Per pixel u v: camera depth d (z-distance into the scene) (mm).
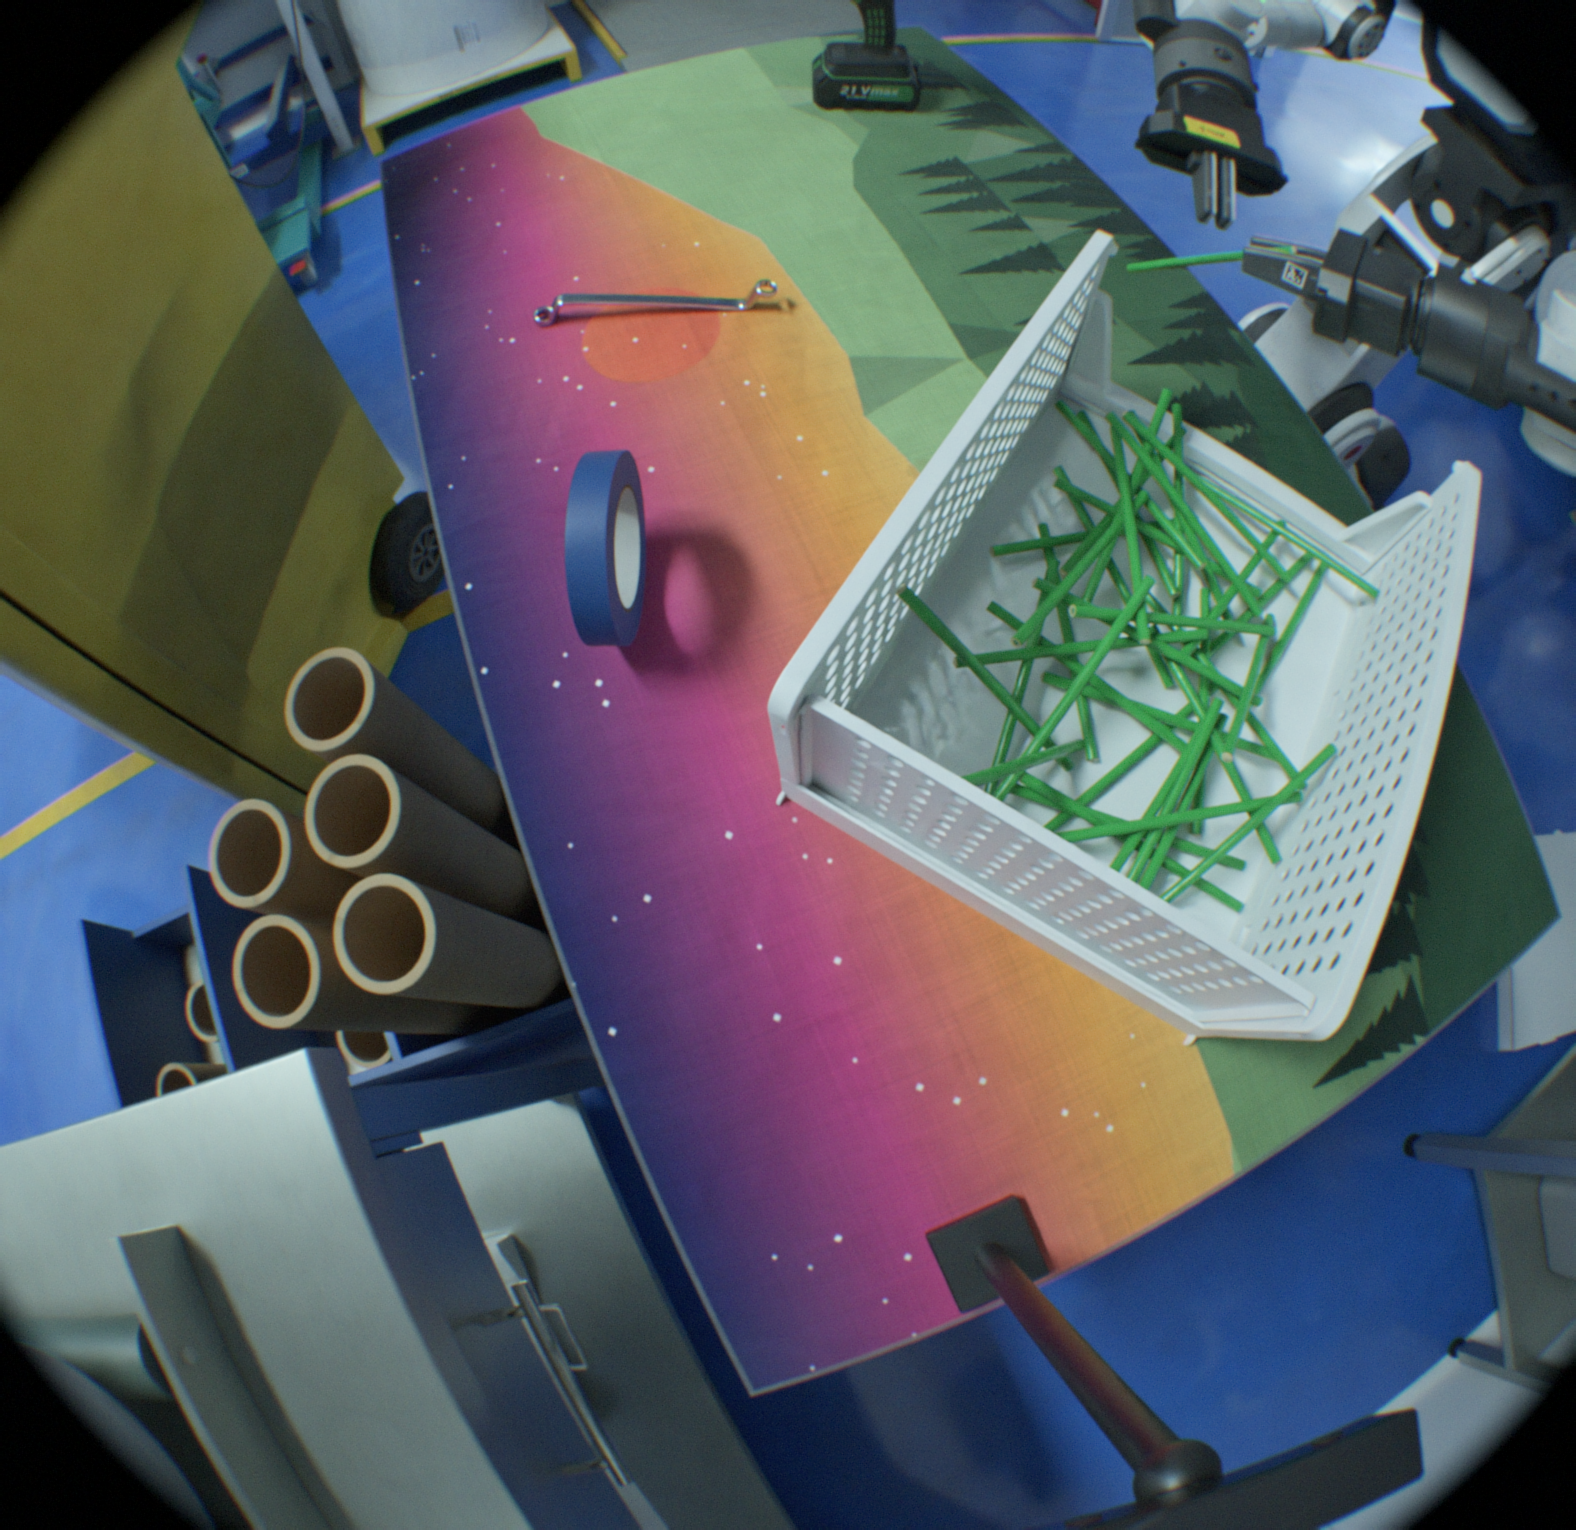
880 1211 486
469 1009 940
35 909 1267
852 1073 511
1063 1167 491
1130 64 2004
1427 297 392
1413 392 1594
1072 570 525
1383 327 419
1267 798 498
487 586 604
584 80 1940
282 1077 408
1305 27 499
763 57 822
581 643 590
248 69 1798
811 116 773
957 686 568
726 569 605
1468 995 509
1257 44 514
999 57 1972
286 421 938
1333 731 514
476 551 613
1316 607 586
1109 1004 520
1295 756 553
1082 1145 495
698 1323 1104
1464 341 380
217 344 756
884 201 723
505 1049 1087
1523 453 1563
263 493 948
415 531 1289
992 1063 511
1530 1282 848
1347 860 405
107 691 737
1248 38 469
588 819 556
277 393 899
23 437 518
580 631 515
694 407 646
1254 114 475
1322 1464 137
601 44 2020
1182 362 665
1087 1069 508
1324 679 569
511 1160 974
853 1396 1066
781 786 561
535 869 547
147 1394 284
